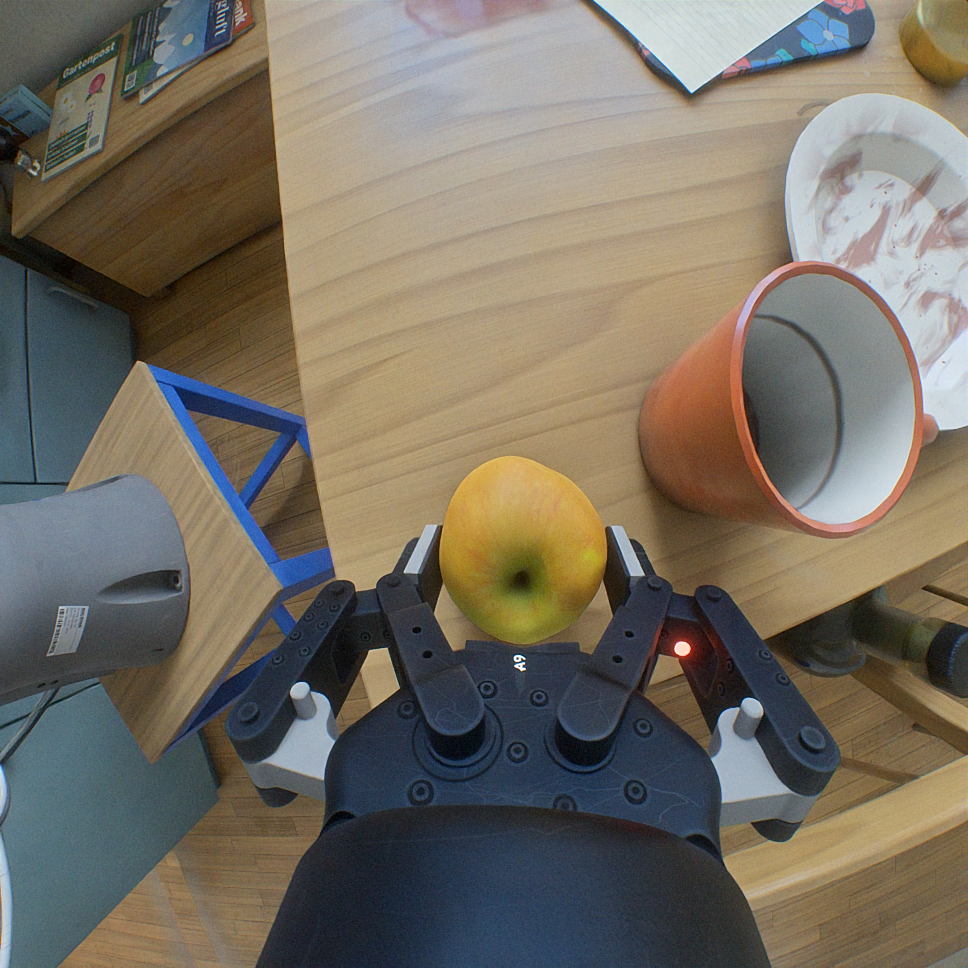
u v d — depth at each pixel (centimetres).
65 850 52.1
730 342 9.7
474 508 13.0
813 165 16.3
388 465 20.1
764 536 18.2
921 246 16.9
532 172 19.6
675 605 10.8
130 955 105.1
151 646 36.7
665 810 5.3
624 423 19.0
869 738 82.9
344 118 20.8
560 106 19.5
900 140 16.0
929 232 16.8
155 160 64.2
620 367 19.1
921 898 78.8
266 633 99.2
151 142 60.5
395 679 19.9
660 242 18.9
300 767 6.9
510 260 19.7
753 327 13.4
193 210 80.3
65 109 58.6
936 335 16.8
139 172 64.8
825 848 21.2
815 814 83.9
